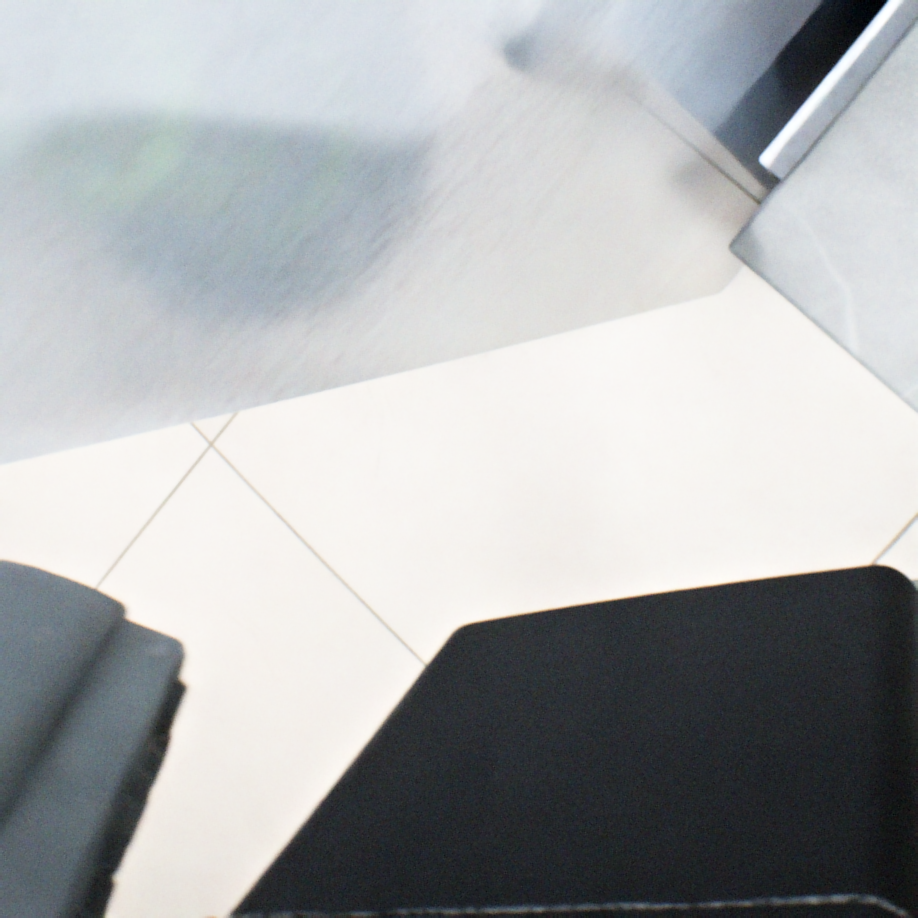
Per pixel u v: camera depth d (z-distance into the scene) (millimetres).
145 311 175
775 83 502
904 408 1123
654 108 349
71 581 53
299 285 219
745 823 56
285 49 154
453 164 240
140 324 177
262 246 193
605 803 62
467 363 1269
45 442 179
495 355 1259
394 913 57
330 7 155
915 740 62
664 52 311
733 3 335
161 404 207
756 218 328
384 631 1282
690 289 874
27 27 111
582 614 89
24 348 154
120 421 197
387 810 68
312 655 1307
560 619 90
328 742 1296
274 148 171
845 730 63
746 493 1167
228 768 1334
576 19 236
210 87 146
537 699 77
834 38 553
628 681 76
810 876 51
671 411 1196
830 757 60
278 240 197
